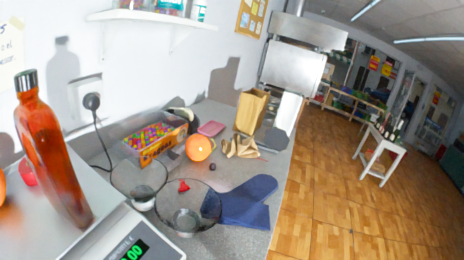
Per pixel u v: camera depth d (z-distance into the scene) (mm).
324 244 1197
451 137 3269
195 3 513
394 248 1097
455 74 1970
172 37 603
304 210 1520
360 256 1072
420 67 3327
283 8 2247
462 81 1894
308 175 2011
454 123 3164
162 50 590
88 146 424
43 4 158
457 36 873
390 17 2035
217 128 762
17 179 169
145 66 546
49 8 177
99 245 183
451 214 1431
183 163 531
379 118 2110
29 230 120
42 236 129
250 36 1364
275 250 1127
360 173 2244
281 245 1170
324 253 1119
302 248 1157
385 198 1796
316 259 1070
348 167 2333
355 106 4332
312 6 3563
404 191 1978
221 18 873
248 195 462
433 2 814
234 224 377
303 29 1659
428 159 3608
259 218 401
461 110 2823
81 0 241
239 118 754
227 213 390
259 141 742
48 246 124
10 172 166
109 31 336
